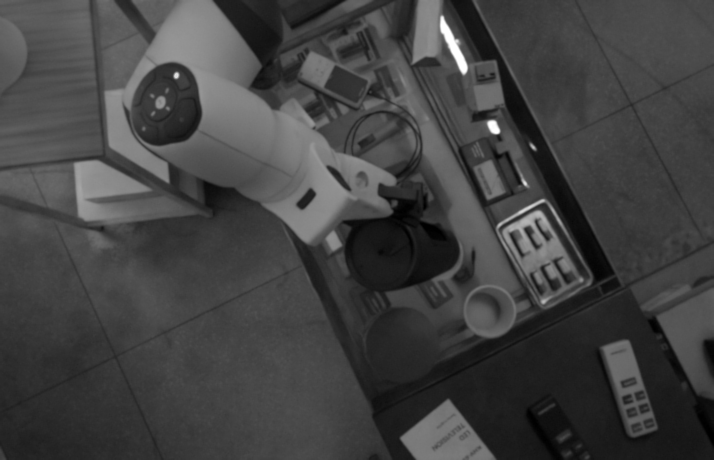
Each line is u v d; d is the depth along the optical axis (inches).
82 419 77.37
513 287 63.01
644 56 82.42
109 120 70.59
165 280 78.98
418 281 31.59
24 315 78.34
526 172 80.85
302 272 79.32
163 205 73.85
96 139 43.92
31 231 79.25
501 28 82.45
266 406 77.83
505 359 42.87
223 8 21.90
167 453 77.17
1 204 56.11
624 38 82.59
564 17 82.71
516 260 43.35
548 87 81.86
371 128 64.18
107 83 81.02
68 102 44.11
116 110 70.70
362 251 30.94
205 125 19.64
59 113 44.04
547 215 43.62
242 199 80.00
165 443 77.27
